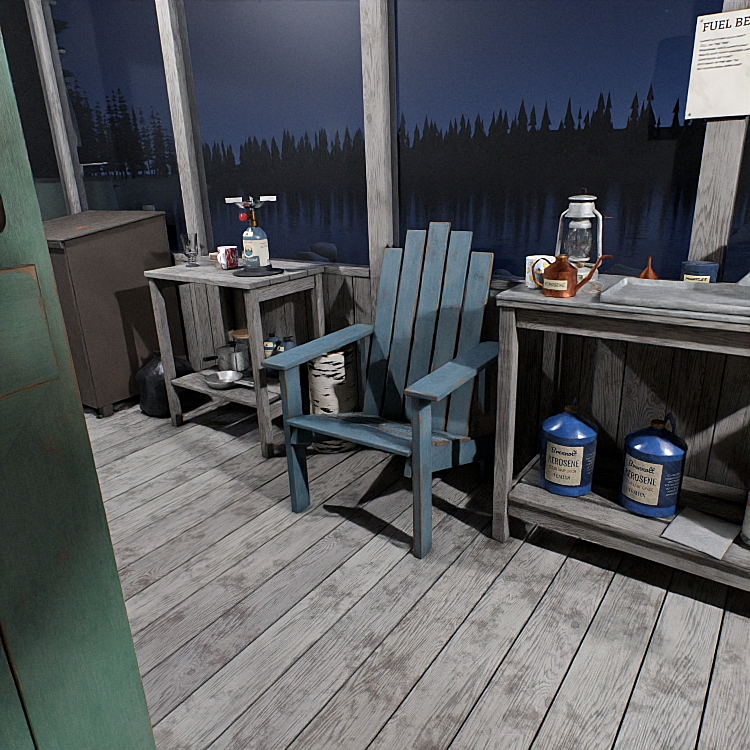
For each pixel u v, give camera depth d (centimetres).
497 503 182.6
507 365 166.7
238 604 163.4
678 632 148.2
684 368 180.7
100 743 75.6
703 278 159.5
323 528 196.9
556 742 121.2
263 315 285.9
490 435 225.6
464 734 123.6
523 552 181.1
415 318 217.0
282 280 234.4
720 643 144.3
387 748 121.3
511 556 179.5
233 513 207.6
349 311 253.1
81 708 72.3
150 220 297.9
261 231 236.1
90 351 283.5
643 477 163.3
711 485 180.6
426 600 162.4
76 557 68.8
